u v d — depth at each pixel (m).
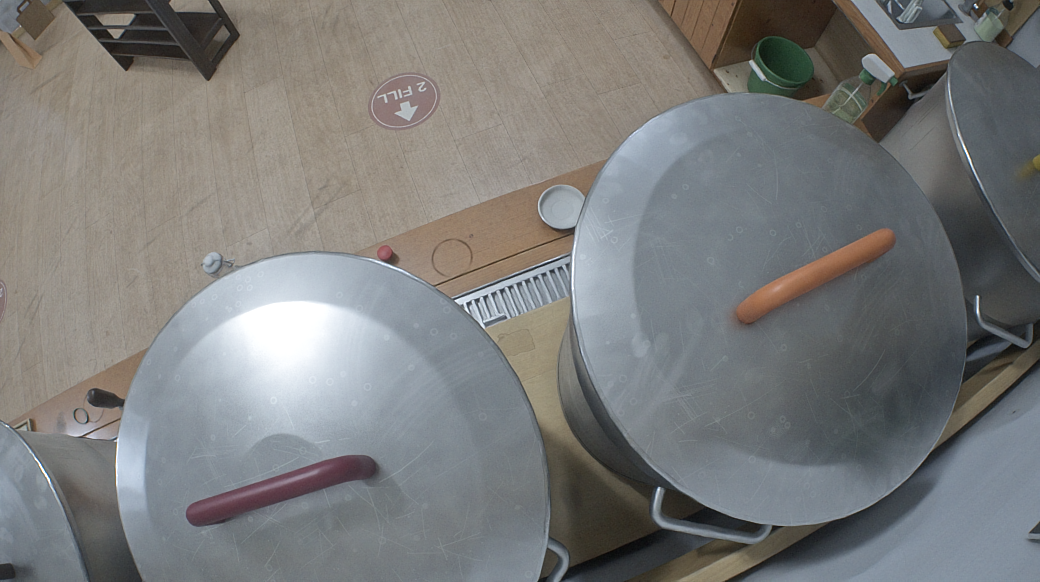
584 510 0.613
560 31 2.105
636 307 0.278
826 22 1.798
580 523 0.609
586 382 0.349
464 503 0.256
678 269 0.281
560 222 1.023
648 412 0.268
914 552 0.252
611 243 0.289
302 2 2.205
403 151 1.972
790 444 0.259
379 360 0.273
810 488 0.255
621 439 0.333
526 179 1.933
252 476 0.255
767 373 0.266
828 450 0.257
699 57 2.069
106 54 2.224
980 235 0.329
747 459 0.259
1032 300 0.321
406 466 0.258
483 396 0.271
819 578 0.298
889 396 0.262
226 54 2.144
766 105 0.313
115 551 0.294
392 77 2.060
